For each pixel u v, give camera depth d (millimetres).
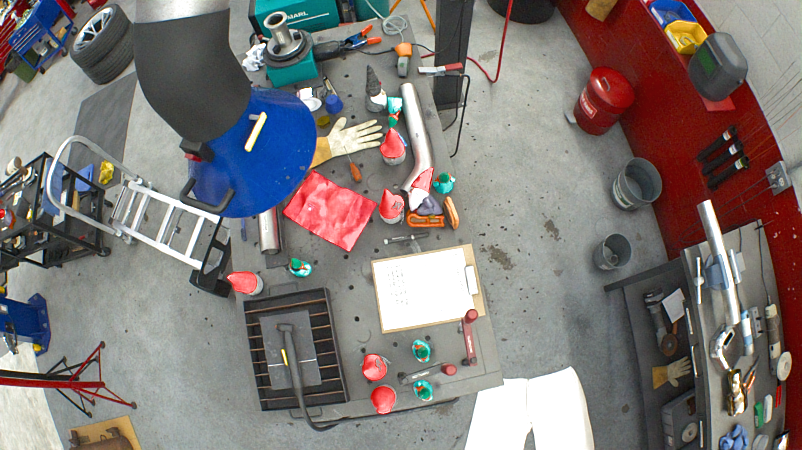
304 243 1253
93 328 2027
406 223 1263
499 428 1846
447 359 1140
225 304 2075
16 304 1762
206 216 1939
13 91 2957
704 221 1091
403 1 2687
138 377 1939
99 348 1935
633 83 2041
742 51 1055
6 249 1621
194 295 2092
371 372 966
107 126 2497
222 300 2082
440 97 2296
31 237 1688
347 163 1328
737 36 1048
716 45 1019
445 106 2379
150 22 365
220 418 1882
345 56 1466
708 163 1539
